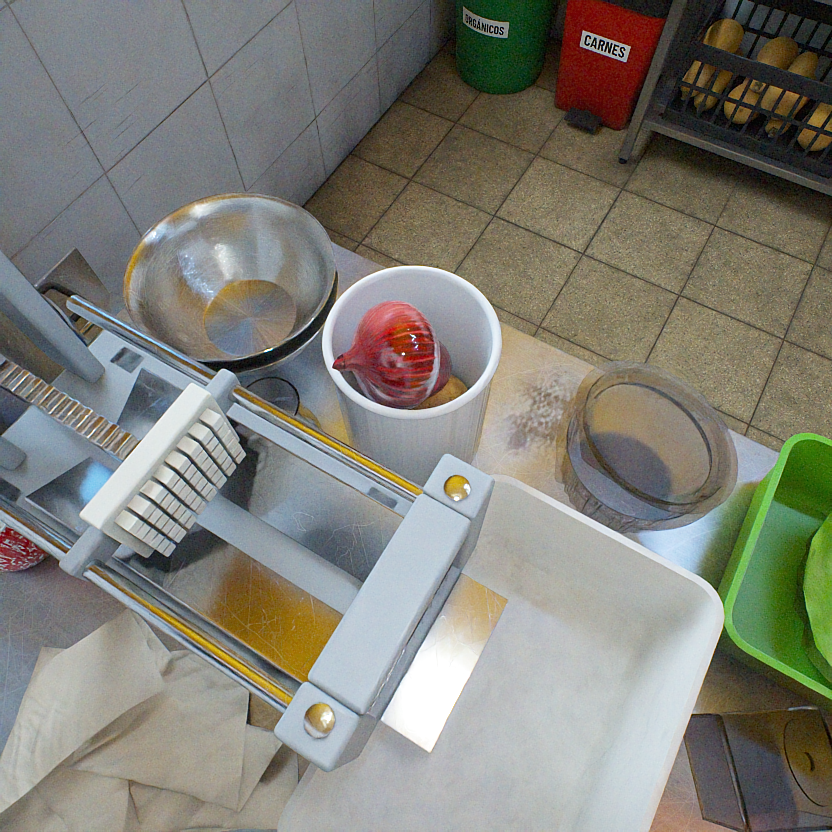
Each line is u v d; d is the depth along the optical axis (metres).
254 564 0.405
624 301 1.818
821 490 0.604
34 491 0.408
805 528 0.607
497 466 0.639
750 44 2.008
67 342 0.429
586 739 0.531
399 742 0.531
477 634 0.393
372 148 2.094
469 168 2.051
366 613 0.288
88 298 1.163
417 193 2.006
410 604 0.289
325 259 0.644
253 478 0.421
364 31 1.842
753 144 1.842
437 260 1.889
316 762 0.263
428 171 2.047
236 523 0.425
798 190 1.994
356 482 0.437
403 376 0.448
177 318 0.663
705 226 1.935
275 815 0.501
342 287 0.738
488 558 0.597
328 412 0.667
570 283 1.848
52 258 1.270
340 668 0.278
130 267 0.627
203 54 1.365
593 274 1.861
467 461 0.605
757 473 0.633
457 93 2.205
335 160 2.026
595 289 1.838
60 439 0.453
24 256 1.213
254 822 0.501
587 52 1.942
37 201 1.184
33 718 0.526
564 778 0.519
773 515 0.612
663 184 2.012
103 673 0.548
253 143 1.640
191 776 0.511
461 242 1.918
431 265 1.881
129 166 1.330
